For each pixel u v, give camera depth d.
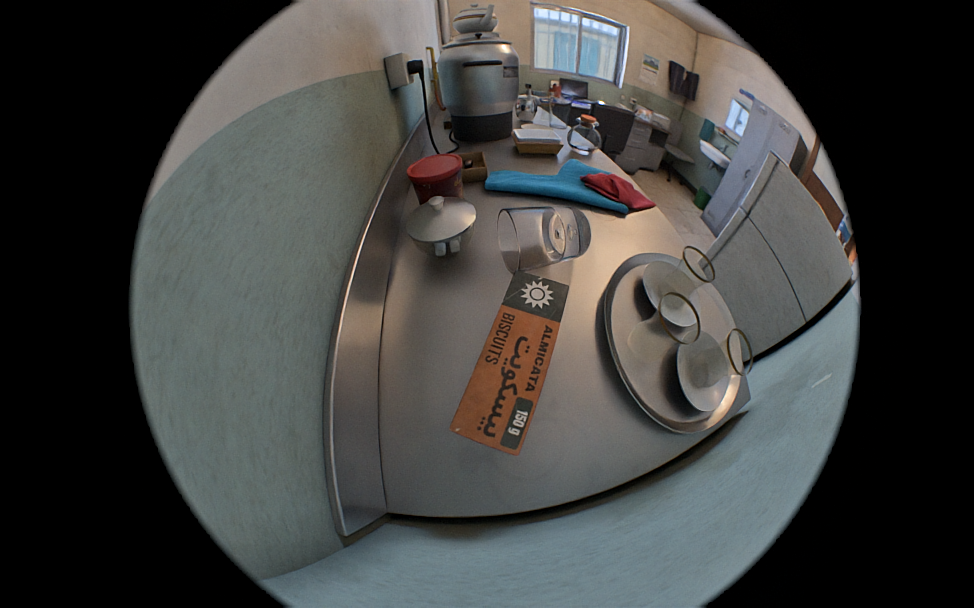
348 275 0.199
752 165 0.766
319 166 0.141
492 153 0.487
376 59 0.181
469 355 0.238
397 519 0.160
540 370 0.183
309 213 0.139
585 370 0.224
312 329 0.142
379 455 0.180
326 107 0.122
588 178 0.367
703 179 1.797
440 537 0.129
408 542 0.112
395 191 0.331
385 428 0.198
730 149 1.121
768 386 0.177
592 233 0.327
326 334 0.160
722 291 0.661
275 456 0.069
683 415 0.181
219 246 0.052
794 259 0.236
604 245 0.313
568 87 1.601
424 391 0.219
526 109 0.608
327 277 0.169
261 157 0.069
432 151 0.521
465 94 0.390
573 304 0.264
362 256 0.222
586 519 0.132
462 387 0.221
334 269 0.181
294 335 0.120
